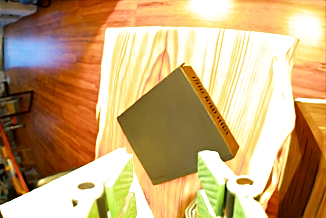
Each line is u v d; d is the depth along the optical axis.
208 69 0.317
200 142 0.300
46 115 2.603
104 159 0.415
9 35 3.481
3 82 4.032
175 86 0.308
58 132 2.437
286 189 0.605
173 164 0.340
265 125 0.279
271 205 1.001
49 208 0.278
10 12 2.012
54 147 2.661
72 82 1.958
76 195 0.065
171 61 0.354
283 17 0.812
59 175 0.706
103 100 0.488
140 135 0.372
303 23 0.762
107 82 0.466
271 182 0.289
